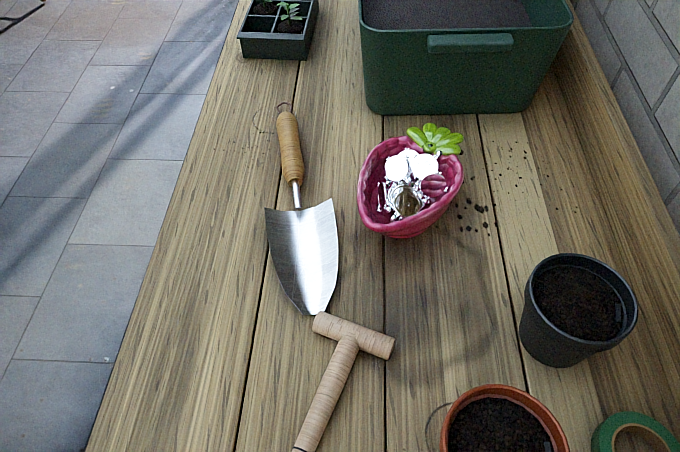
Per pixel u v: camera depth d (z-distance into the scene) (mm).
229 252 557
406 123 686
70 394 1325
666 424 435
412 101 671
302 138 671
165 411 450
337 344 475
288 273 528
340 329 475
